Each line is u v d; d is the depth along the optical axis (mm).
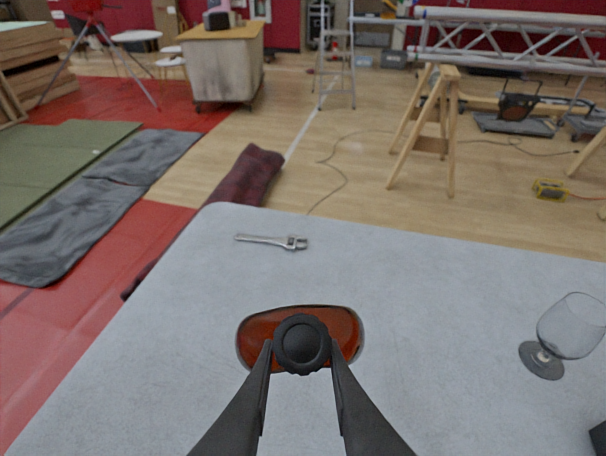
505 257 805
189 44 3156
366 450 108
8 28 3491
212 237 865
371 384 558
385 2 4731
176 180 2498
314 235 872
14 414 1164
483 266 781
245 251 823
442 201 2278
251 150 2455
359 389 141
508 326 647
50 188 2311
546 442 482
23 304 1563
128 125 3241
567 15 1840
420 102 3668
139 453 473
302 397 541
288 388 553
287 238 845
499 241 1943
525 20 1722
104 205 2220
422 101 3684
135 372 572
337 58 5773
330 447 482
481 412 519
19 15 8325
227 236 869
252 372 155
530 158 2815
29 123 3484
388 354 603
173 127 3335
